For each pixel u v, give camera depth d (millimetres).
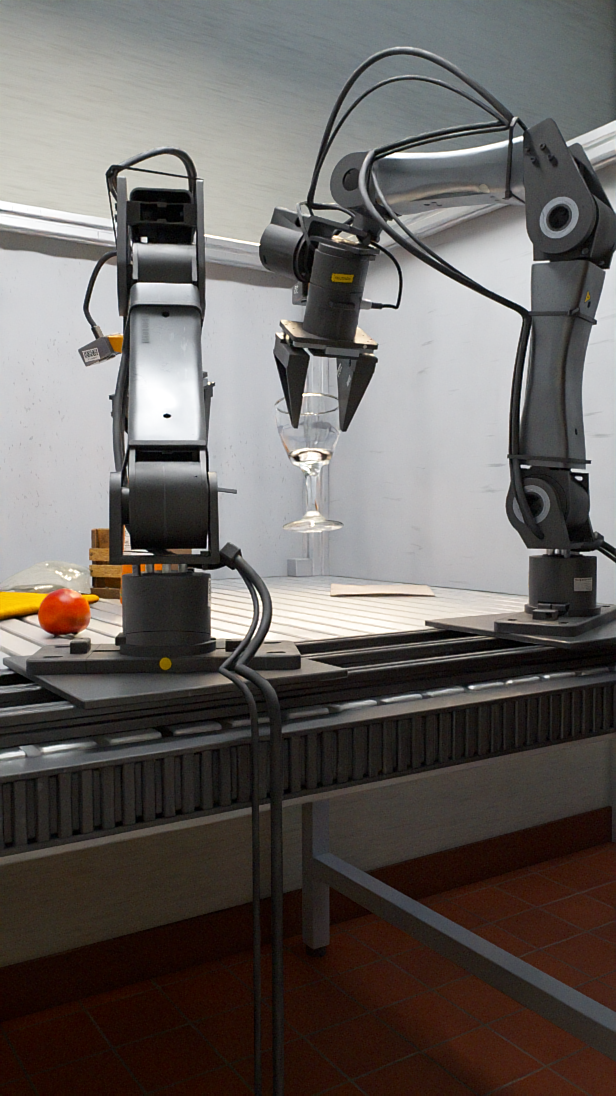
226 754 558
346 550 1872
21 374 1605
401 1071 1528
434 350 1619
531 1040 1615
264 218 1921
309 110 1969
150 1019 1690
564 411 856
